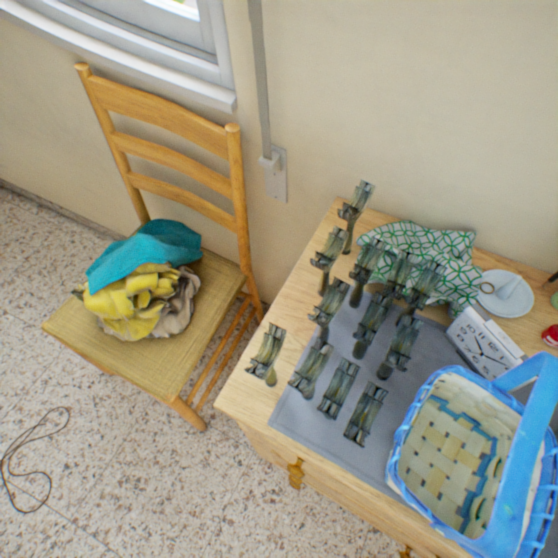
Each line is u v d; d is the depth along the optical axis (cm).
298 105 71.7
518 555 47.0
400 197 77.3
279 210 100.2
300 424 63.6
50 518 130.9
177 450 137.7
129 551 125.8
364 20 55.6
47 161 146.8
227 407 65.2
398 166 71.7
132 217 150.8
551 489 49.3
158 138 101.1
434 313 71.8
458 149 63.7
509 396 54.0
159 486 133.0
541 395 42.2
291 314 72.5
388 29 55.0
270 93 72.6
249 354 69.2
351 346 69.3
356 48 58.9
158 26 80.2
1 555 128.3
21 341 158.1
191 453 137.1
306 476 101.9
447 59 54.5
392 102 62.7
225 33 69.2
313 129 74.3
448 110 59.6
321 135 74.5
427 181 71.4
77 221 184.4
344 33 58.1
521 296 72.2
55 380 150.5
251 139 84.6
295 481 90.3
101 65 89.8
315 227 98.6
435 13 51.3
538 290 73.3
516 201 66.4
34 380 150.8
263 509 129.0
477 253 77.3
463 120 59.8
